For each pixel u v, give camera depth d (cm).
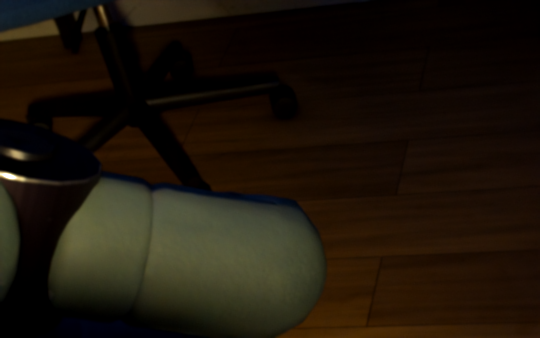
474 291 186.4
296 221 10.9
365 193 212.8
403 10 262.3
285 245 10.6
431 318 183.8
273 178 223.0
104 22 223.5
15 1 197.6
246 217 10.6
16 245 9.5
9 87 275.9
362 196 212.3
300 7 273.4
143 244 10.2
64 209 9.9
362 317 187.5
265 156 229.4
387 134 225.8
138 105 231.0
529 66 233.2
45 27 291.1
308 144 229.2
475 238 196.3
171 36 277.6
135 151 241.5
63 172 9.9
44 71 278.2
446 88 233.7
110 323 11.6
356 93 239.8
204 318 10.6
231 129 239.8
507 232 195.7
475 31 248.3
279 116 237.3
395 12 262.4
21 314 10.0
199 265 10.3
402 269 194.4
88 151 10.6
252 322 10.7
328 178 219.0
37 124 249.6
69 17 280.7
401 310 186.7
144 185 10.4
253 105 245.1
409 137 223.4
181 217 10.3
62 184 9.8
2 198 9.5
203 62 264.3
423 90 235.0
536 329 176.9
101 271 10.1
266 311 10.6
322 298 193.2
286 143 231.3
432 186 210.0
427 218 203.3
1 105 269.9
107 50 225.4
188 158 235.0
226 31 273.3
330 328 187.2
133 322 10.6
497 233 196.0
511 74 232.4
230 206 10.6
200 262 10.3
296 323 11.0
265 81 234.9
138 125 229.2
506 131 217.9
